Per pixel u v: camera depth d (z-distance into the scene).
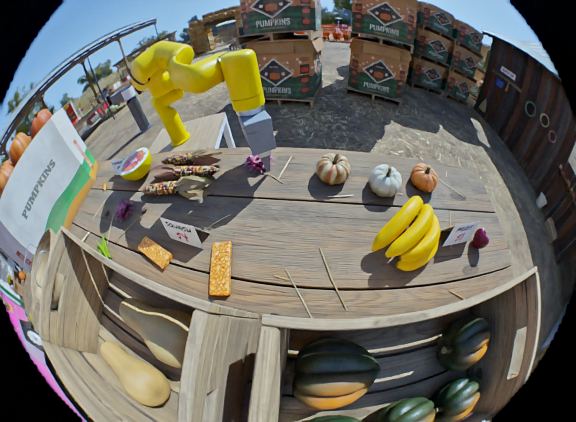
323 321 0.125
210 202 0.481
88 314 0.220
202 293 0.340
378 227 0.405
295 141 2.065
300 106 2.570
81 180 0.529
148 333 0.188
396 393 0.171
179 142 0.875
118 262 0.377
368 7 1.447
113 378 0.142
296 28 1.612
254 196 0.483
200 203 0.481
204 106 2.986
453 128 2.295
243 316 0.221
